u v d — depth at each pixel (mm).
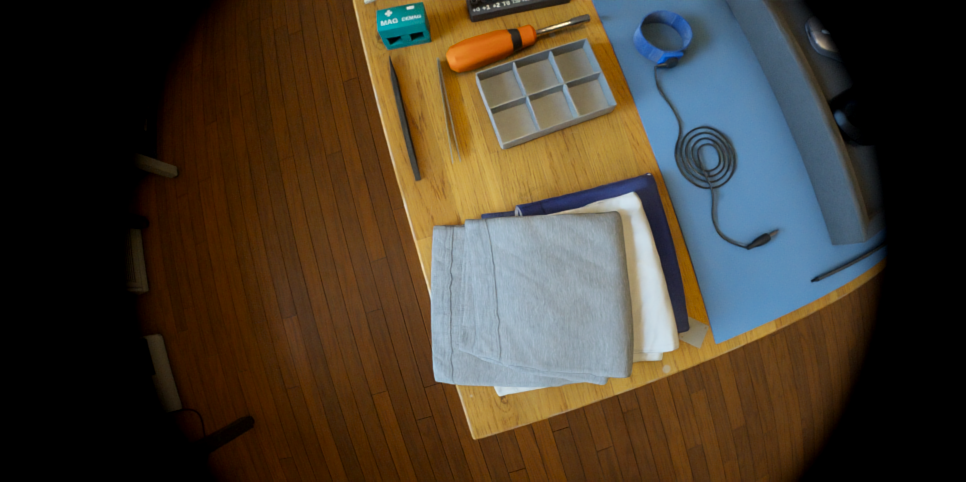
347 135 1141
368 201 1121
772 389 1064
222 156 1137
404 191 352
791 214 348
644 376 335
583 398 333
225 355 1075
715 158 353
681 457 1046
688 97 359
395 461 1047
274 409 1059
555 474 1044
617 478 1042
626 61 362
